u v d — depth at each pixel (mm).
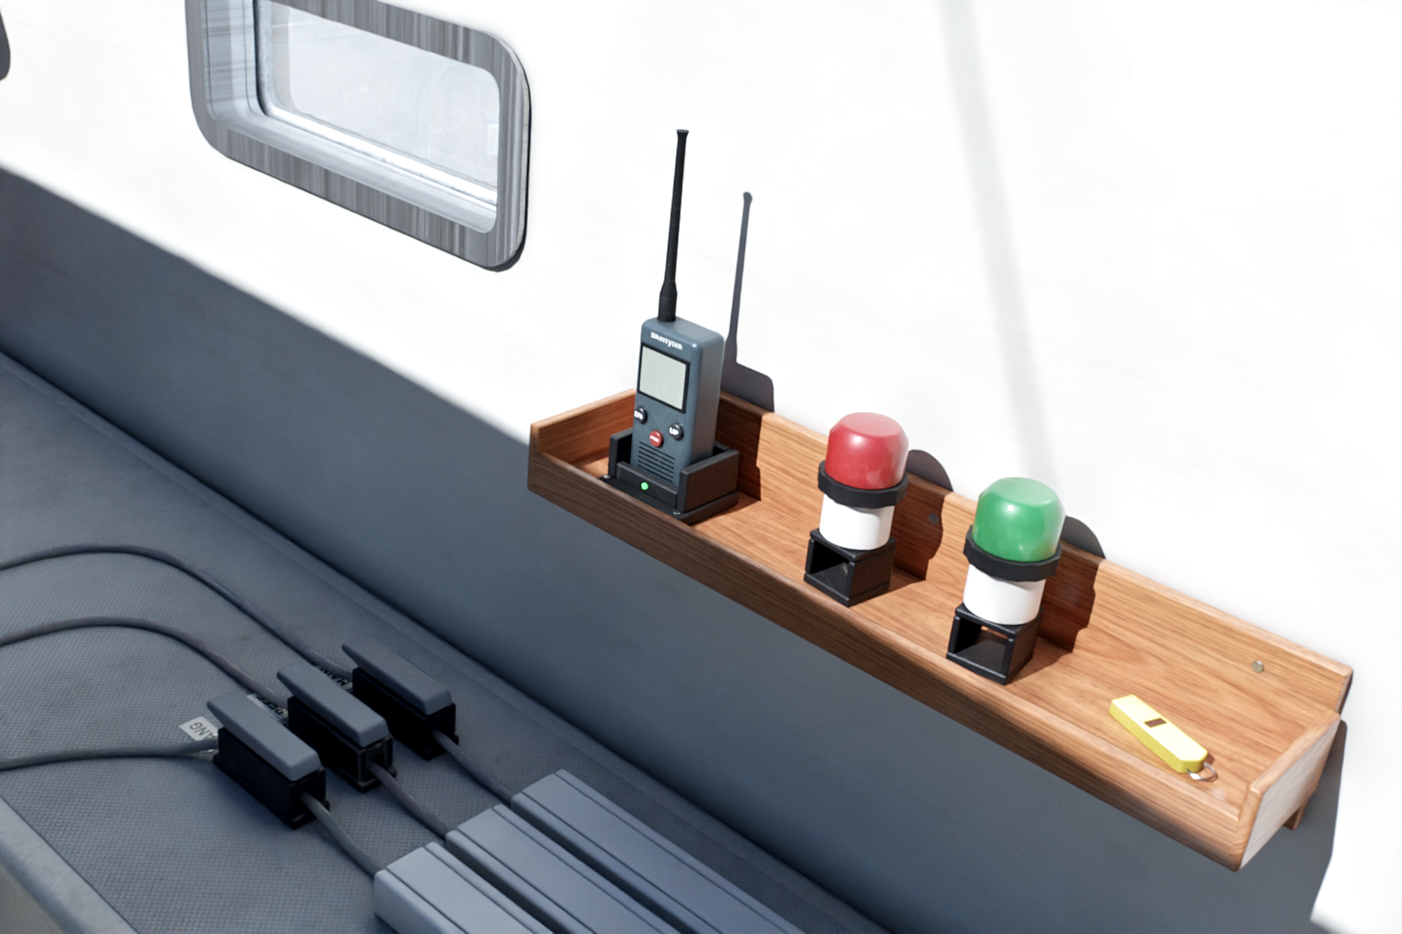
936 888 1206
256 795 1308
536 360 1346
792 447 1157
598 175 1229
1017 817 1129
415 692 1368
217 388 1736
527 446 1390
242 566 1643
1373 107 821
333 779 1345
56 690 1424
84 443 1860
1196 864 1036
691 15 1117
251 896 1211
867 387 1107
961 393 1053
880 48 1017
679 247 1192
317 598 1600
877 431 1019
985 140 984
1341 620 916
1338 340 869
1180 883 1049
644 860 1226
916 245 1043
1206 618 963
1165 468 966
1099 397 982
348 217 1472
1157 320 940
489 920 1152
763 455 1179
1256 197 877
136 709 1409
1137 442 974
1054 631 1044
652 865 1221
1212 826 871
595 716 1438
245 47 1576
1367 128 826
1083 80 927
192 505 1749
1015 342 1013
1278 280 882
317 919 1195
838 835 1263
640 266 1226
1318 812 963
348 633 1548
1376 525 885
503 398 1393
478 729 1427
